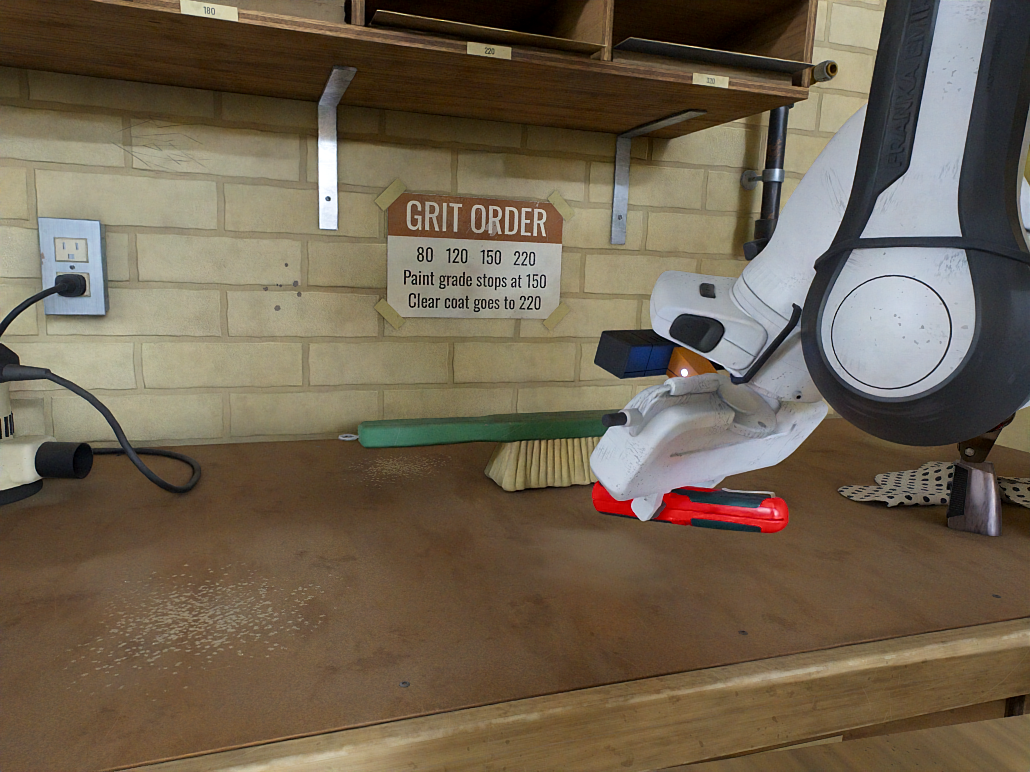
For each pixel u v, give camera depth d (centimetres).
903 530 71.9
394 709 40.0
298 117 95.7
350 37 68.4
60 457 70.7
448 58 73.7
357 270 101.2
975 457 71.0
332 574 57.0
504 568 59.2
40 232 84.6
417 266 103.5
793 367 45.0
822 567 61.9
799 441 58.0
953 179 30.6
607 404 117.3
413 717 39.6
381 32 69.2
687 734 43.7
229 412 98.8
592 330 114.4
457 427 77.6
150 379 95.0
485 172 104.8
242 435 99.8
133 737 37.1
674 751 43.5
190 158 92.4
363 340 103.0
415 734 38.1
